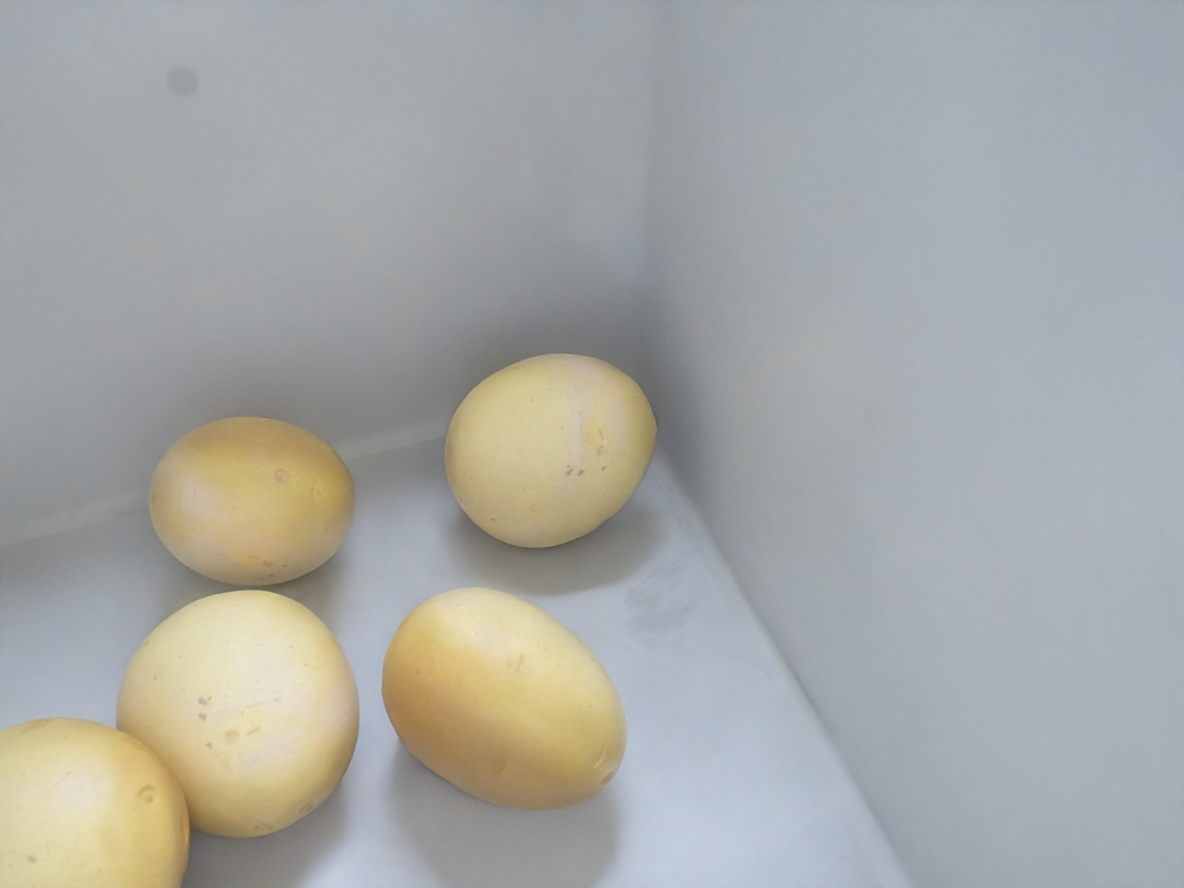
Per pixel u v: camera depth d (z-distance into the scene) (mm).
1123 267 246
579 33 451
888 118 312
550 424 443
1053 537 283
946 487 320
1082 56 246
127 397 478
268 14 411
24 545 491
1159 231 235
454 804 408
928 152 299
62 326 452
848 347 354
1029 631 299
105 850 336
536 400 445
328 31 421
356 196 460
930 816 365
